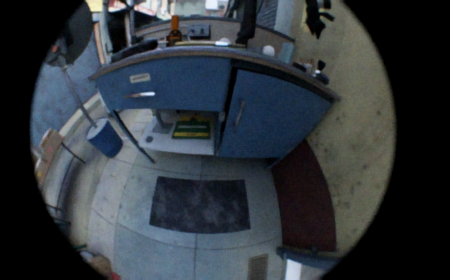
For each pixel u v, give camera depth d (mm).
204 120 736
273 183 673
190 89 248
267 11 584
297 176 452
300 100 250
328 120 279
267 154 527
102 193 420
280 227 407
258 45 482
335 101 226
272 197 590
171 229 409
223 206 557
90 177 457
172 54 173
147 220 415
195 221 472
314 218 211
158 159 768
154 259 207
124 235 265
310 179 346
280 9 330
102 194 414
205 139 617
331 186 201
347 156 156
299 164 458
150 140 558
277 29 510
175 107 293
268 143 440
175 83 233
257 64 204
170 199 557
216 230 436
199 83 235
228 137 410
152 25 356
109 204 387
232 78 683
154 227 393
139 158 745
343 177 152
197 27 391
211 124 720
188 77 222
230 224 467
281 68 182
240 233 419
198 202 567
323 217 163
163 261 215
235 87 246
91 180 443
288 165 558
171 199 558
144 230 355
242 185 668
